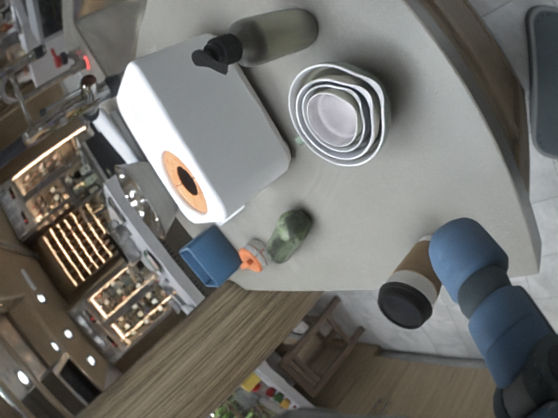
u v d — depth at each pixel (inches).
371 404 77.02
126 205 69.86
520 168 12.75
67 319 149.86
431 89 9.16
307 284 25.09
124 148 32.76
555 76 18.33
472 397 54.70
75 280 186.55
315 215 18.57
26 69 85.54
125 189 34.35
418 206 12.81
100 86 19.39
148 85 11.26
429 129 10.23
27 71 85.81
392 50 9.20
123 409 26.49
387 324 87.99
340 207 16.58
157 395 28.39
